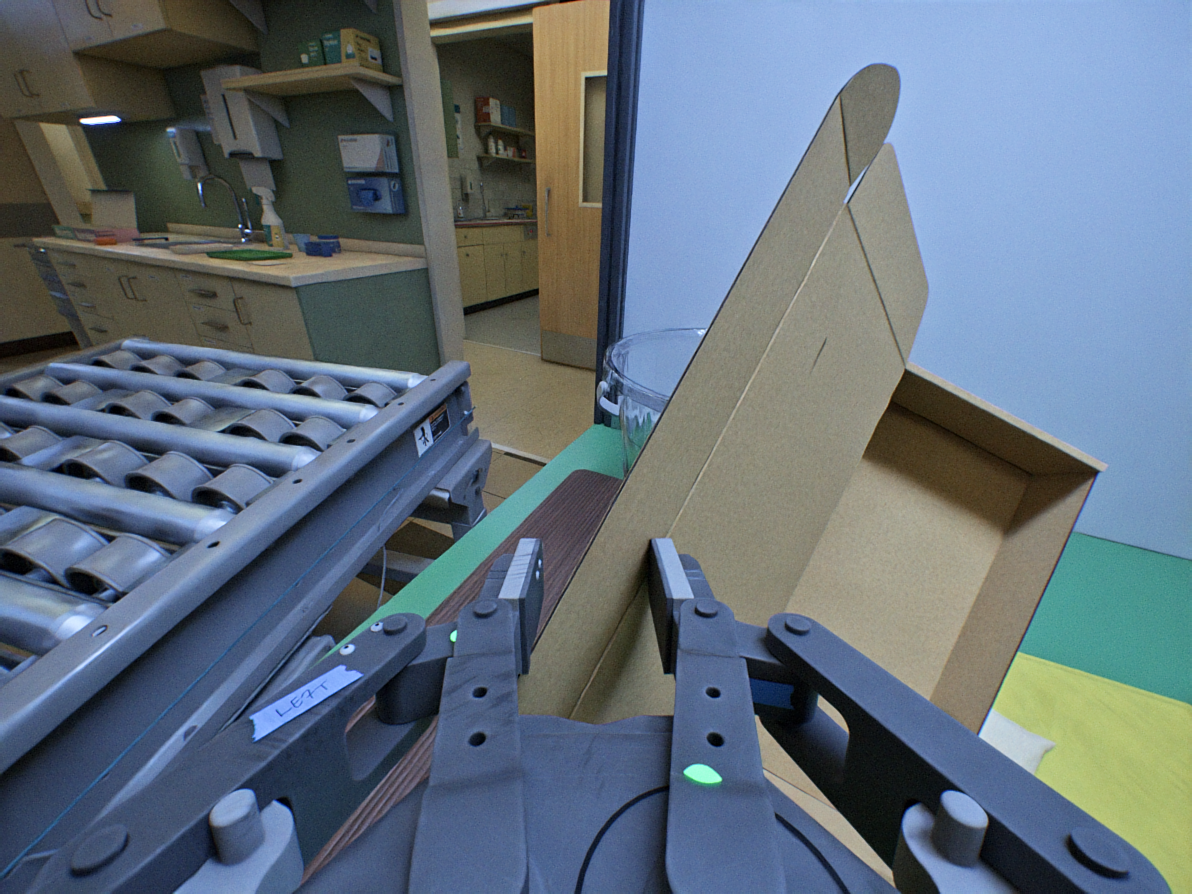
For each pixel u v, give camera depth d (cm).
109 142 261.1
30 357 327.6
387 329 184.2
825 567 26.4
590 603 13.0
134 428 76.8
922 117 57.1
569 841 5.6
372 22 159.1
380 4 155.1
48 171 320.9
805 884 5.1
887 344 21.4
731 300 13.0
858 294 18.5
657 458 13.0
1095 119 50.7
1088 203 53.7
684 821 5.0
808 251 15.4
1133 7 46.2
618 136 71.3
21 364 314.4
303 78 159.5
